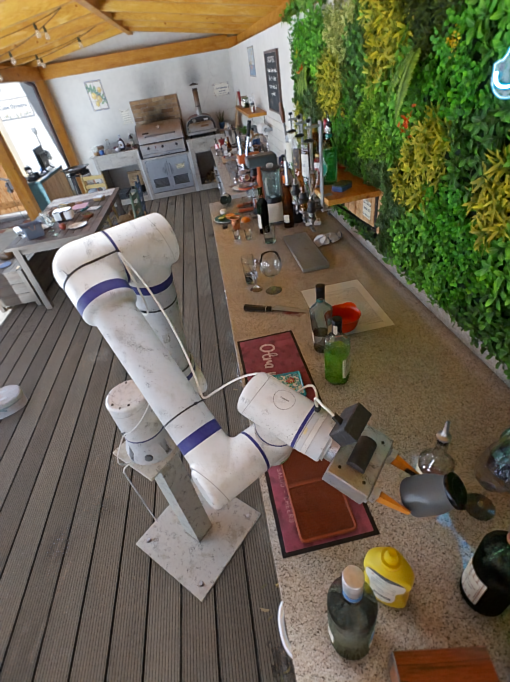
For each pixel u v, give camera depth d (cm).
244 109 470.4
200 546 180.6
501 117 95.0
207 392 267.6
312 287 183.6
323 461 104.8
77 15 375.6
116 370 302.9
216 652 148.2
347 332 148.6
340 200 176.1
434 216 131.3
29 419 271.1
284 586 82.1
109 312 78.1
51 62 614.8
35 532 199.8
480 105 100.6
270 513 95.7
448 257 130.2
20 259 367.8
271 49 327.0
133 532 192.4
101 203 444.0
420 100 131.8
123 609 164.9
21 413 277.6
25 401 284.8
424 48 121.4
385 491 96.2
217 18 455.1
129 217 485.4
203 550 178.9
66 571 181.3
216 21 456.6
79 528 198.3
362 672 69.2
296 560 86.0
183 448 74.3
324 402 123.1
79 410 271.1
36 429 262.0
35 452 245.1
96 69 613.2
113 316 77.9
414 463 101.3
